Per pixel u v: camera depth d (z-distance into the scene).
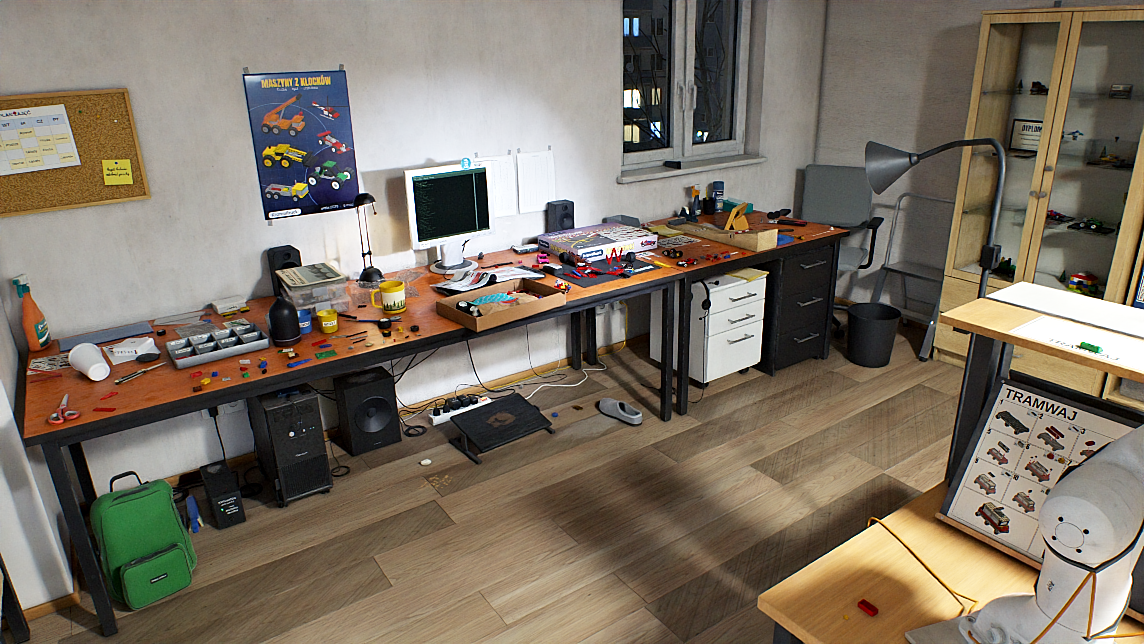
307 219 3.085
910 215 4.398
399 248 3.361
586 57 3.650
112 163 2.614
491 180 3.314
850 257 4.362
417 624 2.286
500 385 3.890
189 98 2.709
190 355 2.418
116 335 2.654
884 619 1.269
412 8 3.091
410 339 2.557
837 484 2.950
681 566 2.513
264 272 3.043
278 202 2.996
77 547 2.127
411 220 3.136
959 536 1.475
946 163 4.143
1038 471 1.410
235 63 2.765
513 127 3.525
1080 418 1.379
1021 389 1.470
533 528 2.733
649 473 3.065
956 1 3.893
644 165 4.216
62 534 2.504
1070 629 1.036
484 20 3.290
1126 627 1.228
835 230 3.856
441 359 3.653
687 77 4.191
